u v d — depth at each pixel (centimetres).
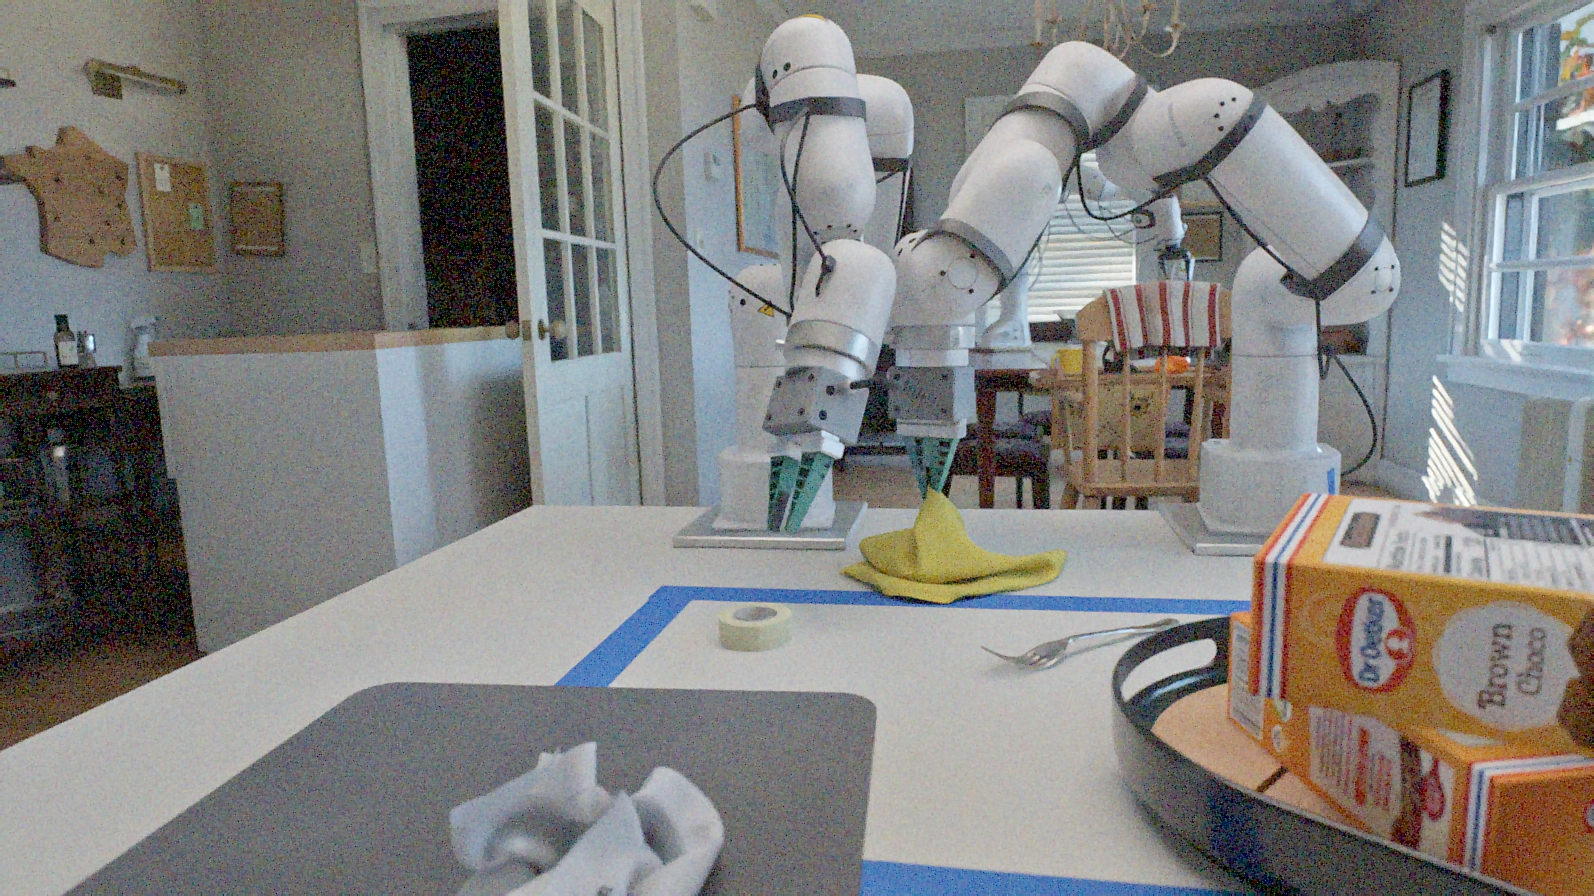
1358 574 35.6
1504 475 339.0
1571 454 262.6
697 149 332.9
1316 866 33.5
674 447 332.5
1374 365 442.8
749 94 86.7
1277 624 37.5
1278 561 37.3
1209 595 75.1
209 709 58.8
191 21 341.1
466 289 498.5
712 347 350.4
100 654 269.2
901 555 80.9
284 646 70.1
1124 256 511.0
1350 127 472.7
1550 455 275.4
